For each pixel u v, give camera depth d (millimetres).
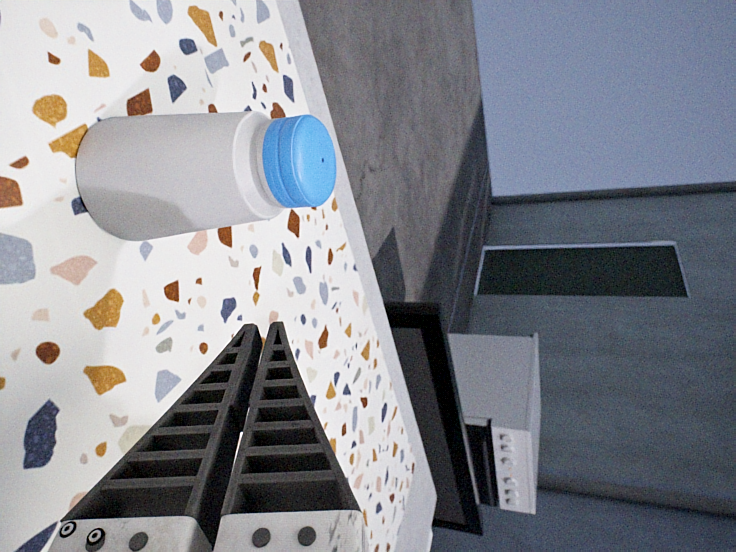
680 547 3287
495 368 2200
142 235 240
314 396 435
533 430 2041
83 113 228
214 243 313
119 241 246
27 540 204
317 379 441
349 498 123
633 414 4089
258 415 151
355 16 2515
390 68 3012
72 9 224
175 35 283
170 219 223
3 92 196
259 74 360
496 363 2227
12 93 199
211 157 202
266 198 211
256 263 355
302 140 196
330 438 464
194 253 296
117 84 246
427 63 3817
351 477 509
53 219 215
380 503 587
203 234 303
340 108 2342
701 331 4548
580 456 3928
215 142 202
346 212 503
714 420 3884
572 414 4226
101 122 232
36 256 208
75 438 224
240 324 337
